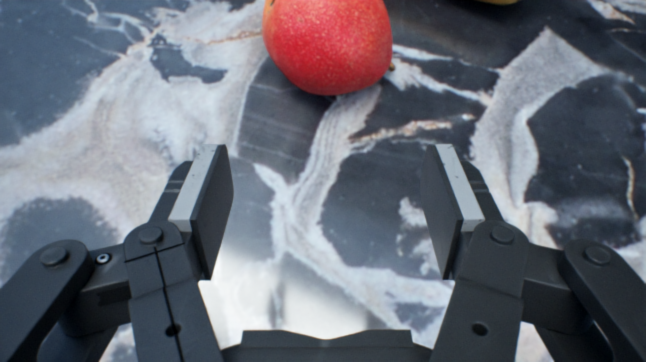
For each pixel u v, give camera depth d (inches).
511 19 11.98
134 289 3.29
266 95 10.87
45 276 3.39
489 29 11.82
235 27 11.71
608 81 11.21
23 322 3.05
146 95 10.81
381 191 9.90
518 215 9.72
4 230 9.40
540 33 11.80
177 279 3.37
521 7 12.16
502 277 3.40
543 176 10.11
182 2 12.03
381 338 3.05
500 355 2.65
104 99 10.75
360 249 9.36
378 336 3.06
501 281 3.37
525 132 10.57
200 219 4.14
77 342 3.78
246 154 10.21
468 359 2.62
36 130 10.38
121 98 10.77
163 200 4.46
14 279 3.36
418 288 9.05
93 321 3.76
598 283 3.36
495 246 3.67
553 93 11.03
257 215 9.62
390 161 10.20
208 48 11.42
